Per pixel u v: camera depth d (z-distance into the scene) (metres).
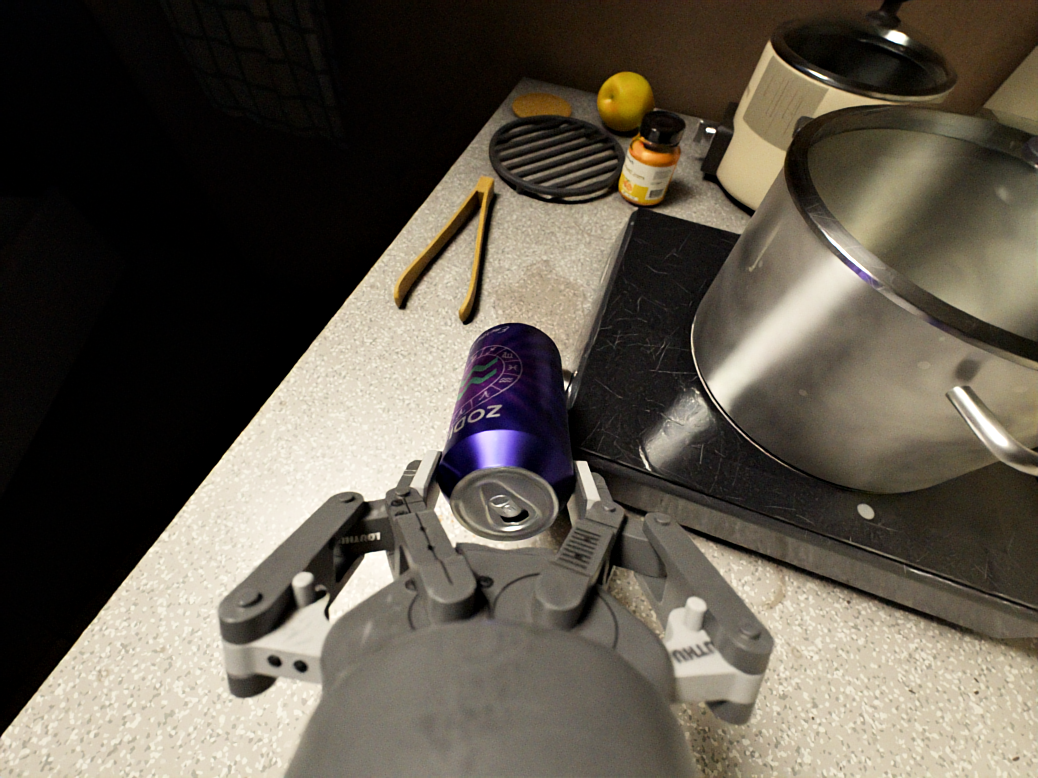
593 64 0.659
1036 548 0.271
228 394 1.362
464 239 0.486
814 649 0.292
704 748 0.260
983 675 0.290
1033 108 0.466
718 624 0.110
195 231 1.520
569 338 0.420
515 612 0.109
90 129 1.291
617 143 0.577
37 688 0.954
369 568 0.302
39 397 1.190
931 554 0.265
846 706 0.276
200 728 0.251
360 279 1.308
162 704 0.256
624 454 0.288
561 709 0.060
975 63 0.524
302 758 0.064
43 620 1.020
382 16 0.706
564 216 0.518
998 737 0.272
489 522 0.182
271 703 0.259
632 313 0.355
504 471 0.166
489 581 0.118
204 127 1.032
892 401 0.214
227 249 1.403
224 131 1.021
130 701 0.256
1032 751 0.269
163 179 1.363
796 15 0.543
